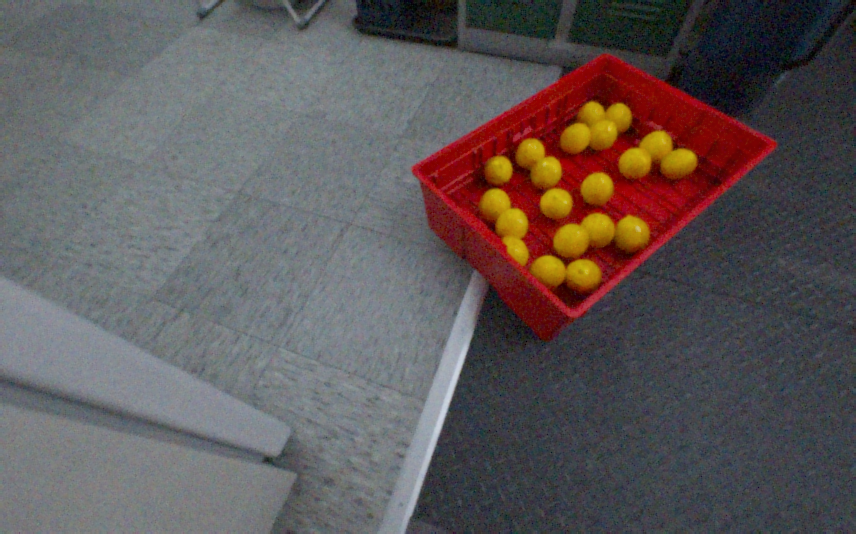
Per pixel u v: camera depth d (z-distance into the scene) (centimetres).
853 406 66.7
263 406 71.1
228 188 99.5
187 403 39.8
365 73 122.3
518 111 84.5
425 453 65.6
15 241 93.6
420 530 60.0
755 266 81.3
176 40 137.3
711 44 96.1
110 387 31.2
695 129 84.9
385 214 92.8
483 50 123.6
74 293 85.3
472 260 81.8
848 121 101.9
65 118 117.3
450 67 121.9
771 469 62.4
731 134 80.1
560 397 69.6
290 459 66.3
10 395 25.9
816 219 86.7
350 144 105.9
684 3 96.3
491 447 65.9
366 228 90.9
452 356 74.0
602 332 75.4
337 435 68.0
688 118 84.3
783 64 91.9
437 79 119.0
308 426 68.9
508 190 89.3
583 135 88.3
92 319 81.8
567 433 66.5
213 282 85.2
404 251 87.1
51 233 94.4
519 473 63.7
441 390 70.9
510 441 66.2
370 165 101.4
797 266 80.9
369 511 61.9
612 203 86.2
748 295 78.0
